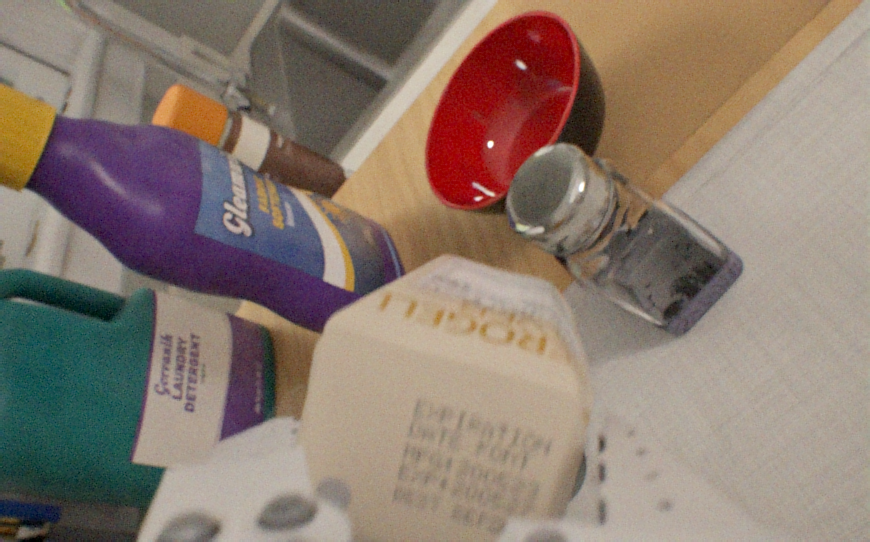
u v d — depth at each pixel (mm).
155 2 1330
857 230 262
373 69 1392
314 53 1295
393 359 100
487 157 423
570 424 97
